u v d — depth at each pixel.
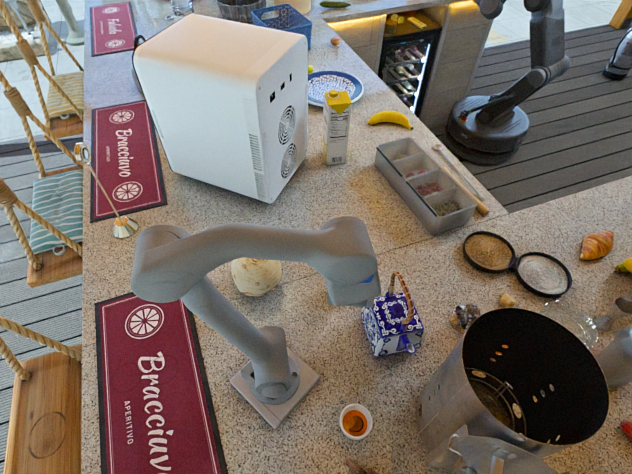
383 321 0.796
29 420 1.055
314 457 0.723
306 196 1.166
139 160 1.271
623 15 3.960
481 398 0.790
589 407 0.537
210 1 2.159
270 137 0.971
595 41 3.880
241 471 0.709
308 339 0.873
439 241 1.053
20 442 1.021
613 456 0.722
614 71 3.339
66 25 4.178
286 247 0.440
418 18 2.409
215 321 0.532
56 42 3.916
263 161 0.984
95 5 2.130
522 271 0.975
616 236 1.061
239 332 0.577
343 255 0.446
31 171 2.651
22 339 1.868
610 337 0.873
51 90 2.058
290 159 1.148
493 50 3.761
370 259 0.454
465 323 0.862
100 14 2.040
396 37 2.264
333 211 1.126
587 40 3.892
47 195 1.543
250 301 0.936
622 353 0.721
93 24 1.959
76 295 2.021
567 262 1.006
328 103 1.090
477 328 0.630
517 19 4.224
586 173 2.612
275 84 0.905
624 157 2.718
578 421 0.550
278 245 0.436
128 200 1.153
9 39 3.739
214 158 1.056
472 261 0.986
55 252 1.424
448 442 0.546
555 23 2.049
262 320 0.904
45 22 2.003
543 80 2.112
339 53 1.755
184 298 0.499
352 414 0.746
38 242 1.395
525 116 2.606
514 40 3.897
